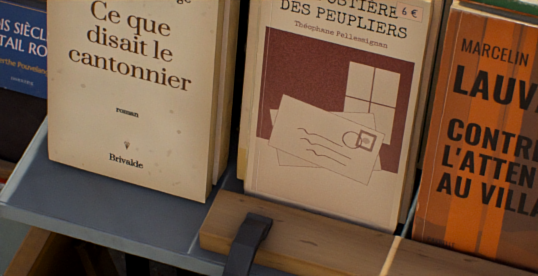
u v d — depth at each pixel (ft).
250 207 3.924
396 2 3.549
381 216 3.887
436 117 3.684
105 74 3.887
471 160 3.715
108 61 3.862
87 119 3.985
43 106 5.730
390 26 3.588
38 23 5.655
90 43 3.851
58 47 3.891
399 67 3.639
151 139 3.951
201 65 3.775
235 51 3.881
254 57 3.817
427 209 3.833
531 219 3.748
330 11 3.619
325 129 3.802
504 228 3.787
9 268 4.387
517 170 3.688
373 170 3.820
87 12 3.802
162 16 3.734
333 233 3.870
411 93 3.666
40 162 4.113
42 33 5.662
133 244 3.949
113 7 3.768
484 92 3.605
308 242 3.851
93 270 4.998
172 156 3.958
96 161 4.052
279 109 3.815
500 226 3.788
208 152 3.920
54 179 4.074
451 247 3.870
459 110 3.653
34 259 4.421
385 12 3.573
